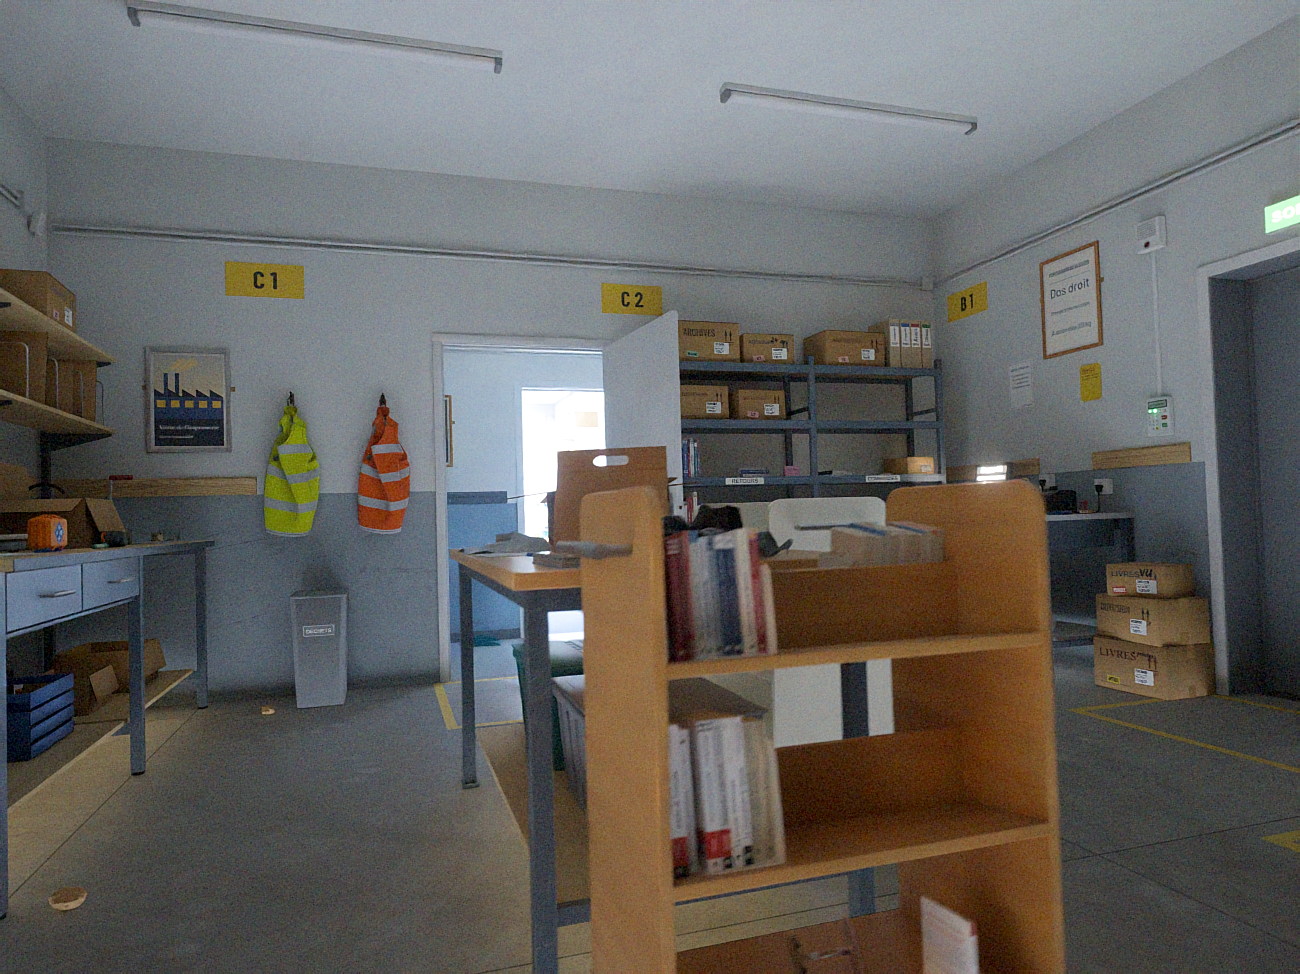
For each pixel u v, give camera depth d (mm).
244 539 4724
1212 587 4127
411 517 5002
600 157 4965
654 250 5527
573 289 5352
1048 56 3995
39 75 3896
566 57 3878
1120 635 4242
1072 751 3229
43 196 4444
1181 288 4266
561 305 5324
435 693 4690
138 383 4590
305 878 2275
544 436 11133
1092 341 4794
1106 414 4723
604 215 5431
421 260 5071
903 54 3939
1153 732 3460
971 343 5789
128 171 4610
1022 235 5310
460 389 6739
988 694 1430
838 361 5505
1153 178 4406
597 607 1405
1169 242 4325
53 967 1848
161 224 4651
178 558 4620
